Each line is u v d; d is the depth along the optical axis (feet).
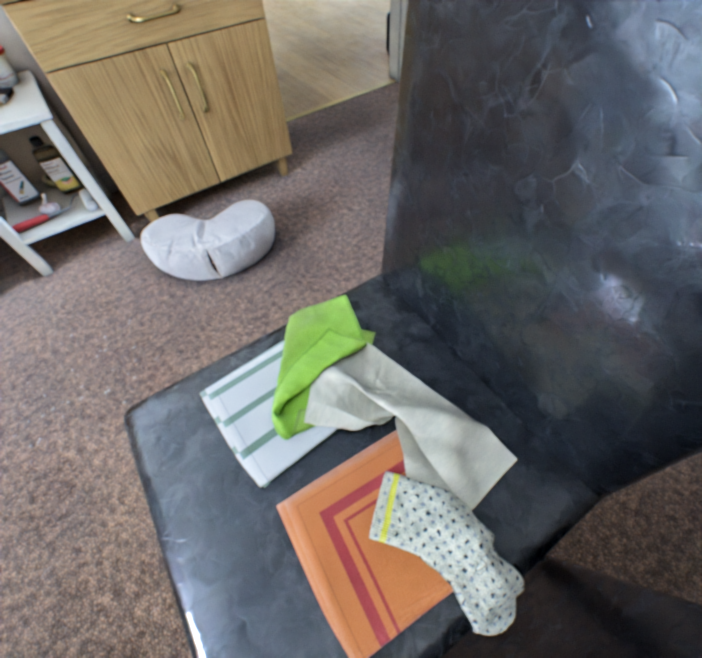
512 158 1.039
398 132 1.434
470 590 1.191
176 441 1.540
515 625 1.863
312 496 1.364
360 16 9.442
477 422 1.520
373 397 1.527
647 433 1.078
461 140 1.167
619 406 1.109
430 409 1.483
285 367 1.666
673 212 0.781
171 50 3.612
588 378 1.153
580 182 0.911
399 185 1.563
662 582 2.477
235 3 3.673
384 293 1.980
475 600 1.185
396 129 1.439
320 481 1.394
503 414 1.560
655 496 2.782
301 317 1.879
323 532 1.295
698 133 0.696
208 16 3.613
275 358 1.738
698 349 0.862
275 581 1.241
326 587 1.208
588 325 1.067
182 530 1.348
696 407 0.930
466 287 1.449
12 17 2.899
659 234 0.820
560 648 1.566
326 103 6.670
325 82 7.211
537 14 0.839
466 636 2.039
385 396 1.543
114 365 3.599
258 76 4.226
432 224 1.466
